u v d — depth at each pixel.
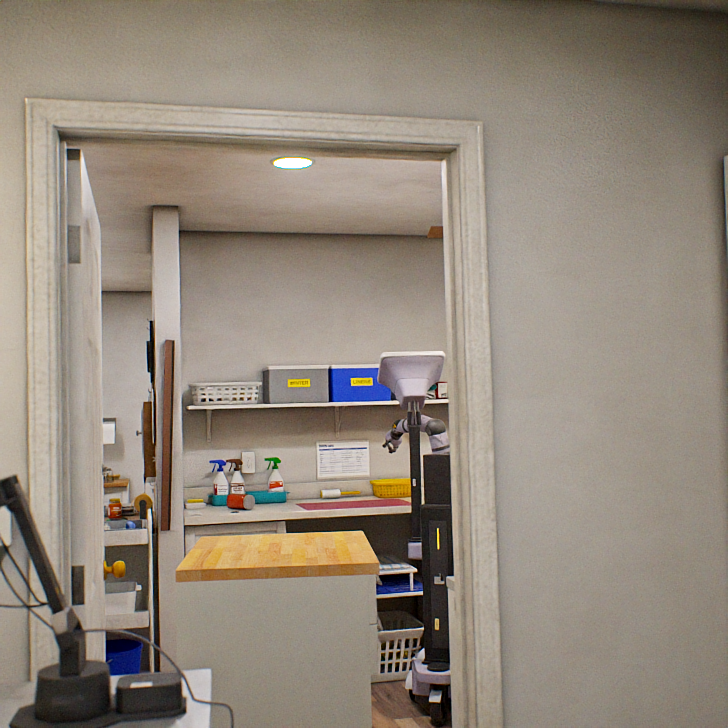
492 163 2.207
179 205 4.433
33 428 1.910
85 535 2.065
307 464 5.149
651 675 2.234
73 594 2.051
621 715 2.209
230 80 2.067
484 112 2.209
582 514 2.213
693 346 2.310
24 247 1.943
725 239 2.348
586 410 2.231
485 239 2.172
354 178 4.002
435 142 2.165
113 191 4.120
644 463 2.260
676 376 2.294
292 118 2.079
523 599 2.166
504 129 2.219
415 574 5.157
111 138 2.044
